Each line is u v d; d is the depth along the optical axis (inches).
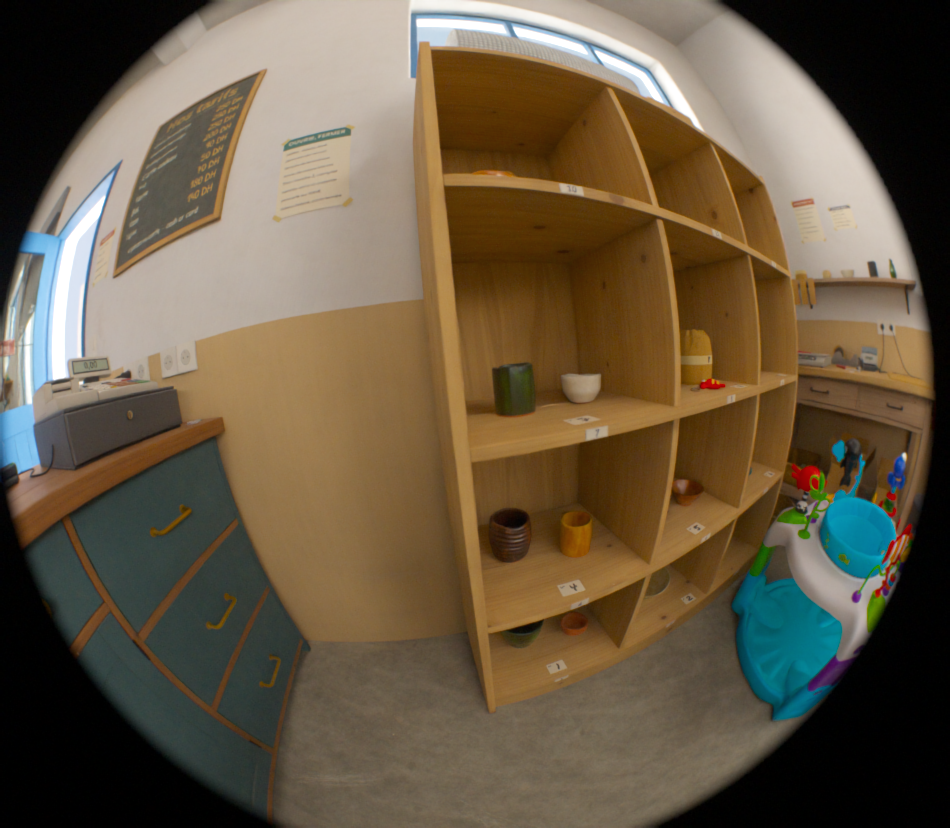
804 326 36.40
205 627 12.07
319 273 23.98
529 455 29.85
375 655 28.19
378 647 29.71
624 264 19.35
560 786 7.29
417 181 19.64
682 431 30.87
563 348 28.88
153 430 14.74
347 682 22.84
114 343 18.46
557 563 22.23
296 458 25.95
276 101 18.23
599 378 20.70
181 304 20.96
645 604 26.35
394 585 29.80
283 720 13.78
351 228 23.85
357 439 26.83
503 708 19.65
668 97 31.54
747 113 22.61
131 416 12.10
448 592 31.18
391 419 27.16
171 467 15.14
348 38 17.01
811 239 25.82
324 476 26.71
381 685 23.16
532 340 28.18
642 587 19.38
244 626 17.23
